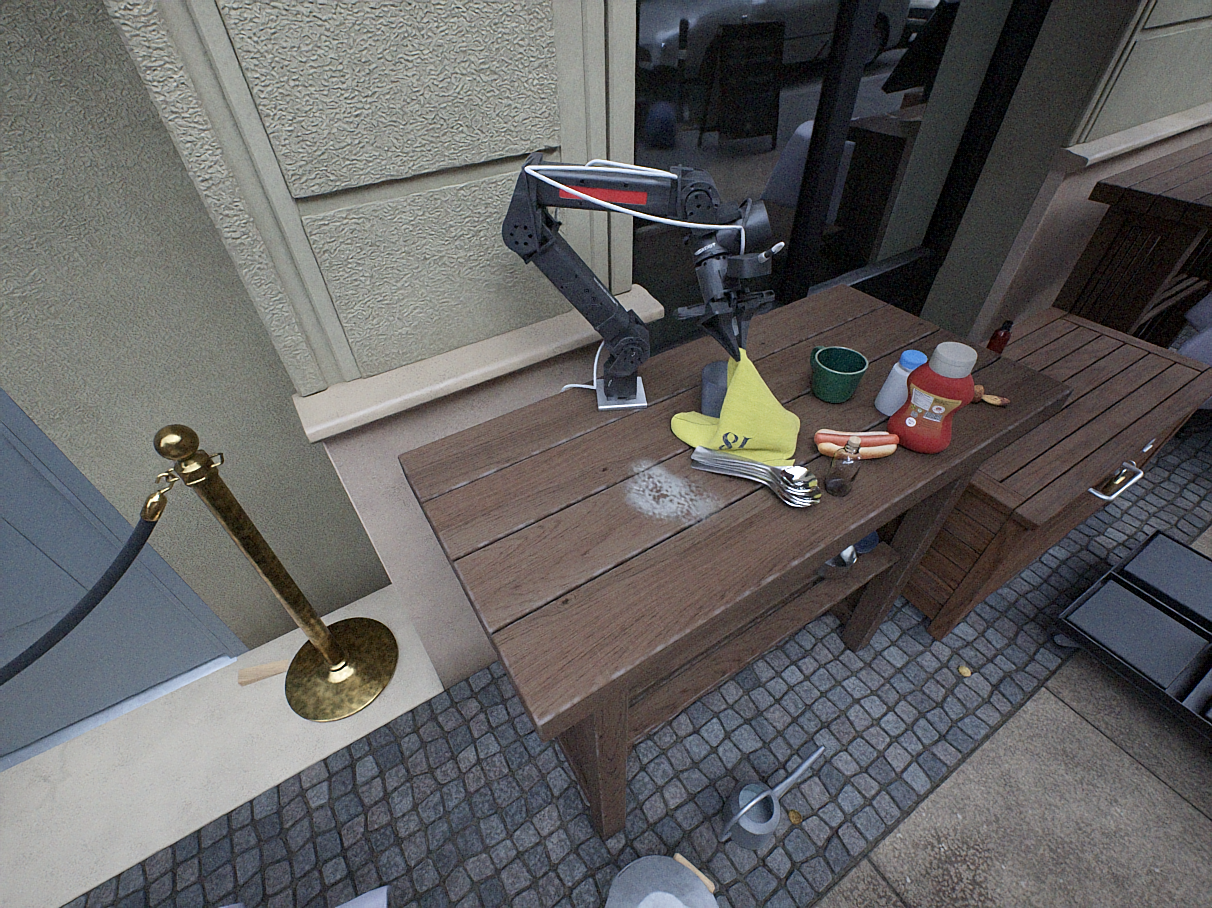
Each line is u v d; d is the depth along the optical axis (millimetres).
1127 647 1415
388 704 1531
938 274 2207
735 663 1121
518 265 952
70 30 803
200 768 1426
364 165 745
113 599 1367
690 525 800
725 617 713
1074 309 2029
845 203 2758
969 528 1385
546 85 809
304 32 637
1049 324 1825
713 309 794
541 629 681
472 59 741
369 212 781
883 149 2499
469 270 910
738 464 839
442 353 974
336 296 823
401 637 1680
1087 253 1921
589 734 874
